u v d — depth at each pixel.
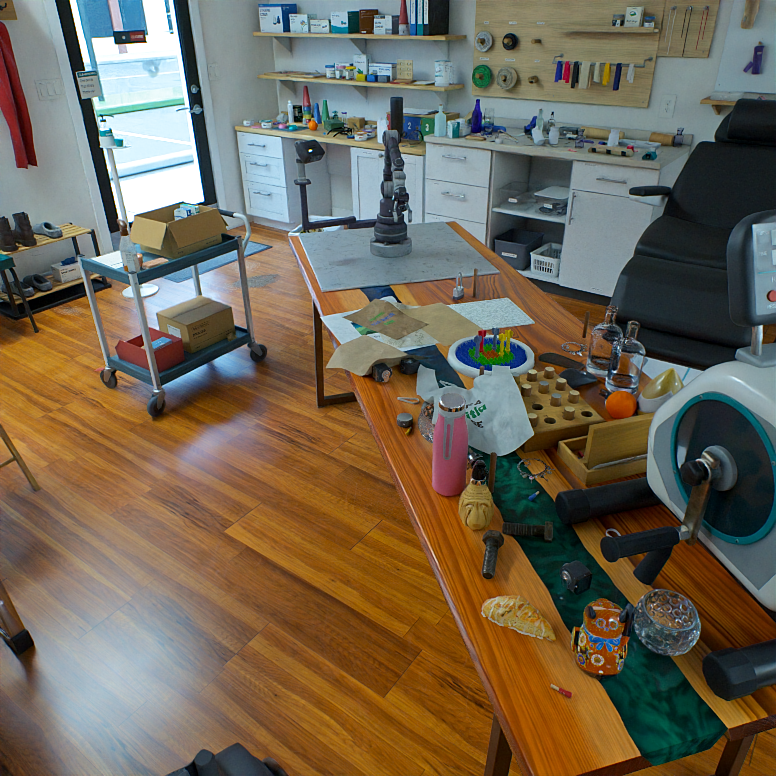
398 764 1.648
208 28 4.836
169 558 2.268
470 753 1.670
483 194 4.159
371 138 4.707
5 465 2.528
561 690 0.976
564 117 4.227
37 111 4.048
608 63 3.819
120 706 1.792
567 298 4.189
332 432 2.918
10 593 2.141
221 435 2.908
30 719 1.763
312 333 3.789
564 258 4.017
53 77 4.066
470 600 1.134
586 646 0.987
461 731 1.721
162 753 1.679
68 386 3.295
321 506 2.492
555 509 1.333
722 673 0.945
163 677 1.868
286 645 1.956
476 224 4.280
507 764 1.229
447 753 1.671
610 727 0.934
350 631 1.997
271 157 5.155
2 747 1.697
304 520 2.426
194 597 2.118
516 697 0.976
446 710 1.772
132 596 2.124
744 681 0.935
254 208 5.524
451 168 4.216
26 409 3.112
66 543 2.336
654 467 1.213
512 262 4.299
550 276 4.185
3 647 1.961
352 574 2.195
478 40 4.236
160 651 1.943
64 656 1.932
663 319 2.511
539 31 4.077
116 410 3.096
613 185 3.661
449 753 1.671
